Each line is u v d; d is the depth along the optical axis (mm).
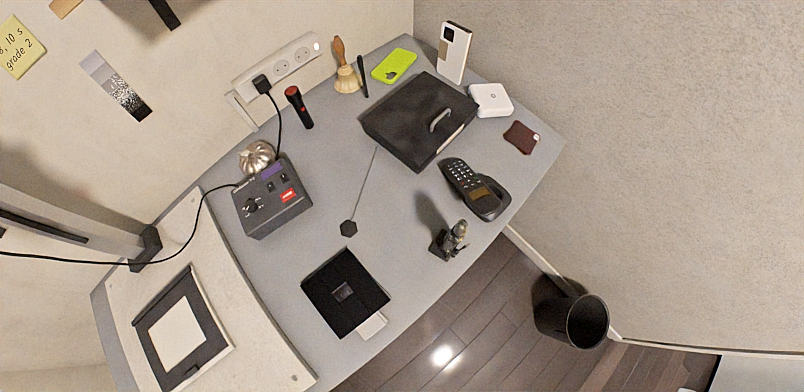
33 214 185
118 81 285
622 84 371
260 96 565
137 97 331
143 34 275
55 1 84
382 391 947
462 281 1155
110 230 356
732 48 153
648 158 403
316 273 447
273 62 490
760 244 200
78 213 328
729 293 290
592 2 317
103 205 378
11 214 149
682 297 447
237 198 476
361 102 631
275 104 562
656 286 535
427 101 554
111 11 209
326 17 532
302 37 518
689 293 419
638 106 365
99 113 285
